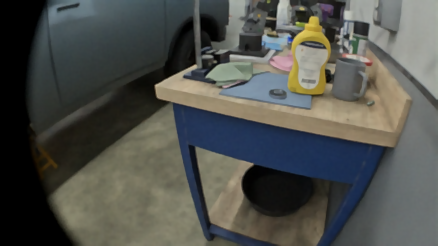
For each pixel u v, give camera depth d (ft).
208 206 3.820
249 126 1.738
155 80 9.832
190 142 2.056
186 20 6.822
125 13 4.265
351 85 1.620
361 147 1.501
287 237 2.800
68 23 2.717
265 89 1.770
